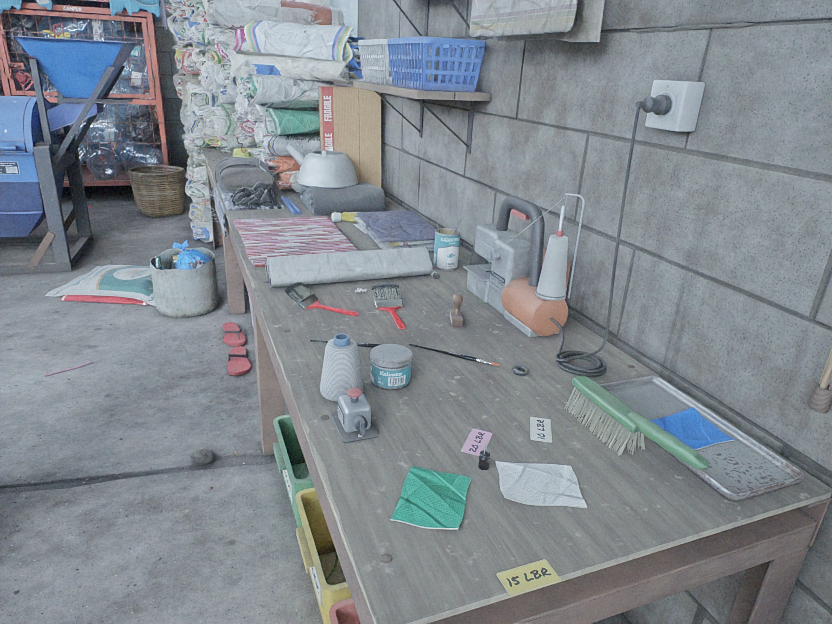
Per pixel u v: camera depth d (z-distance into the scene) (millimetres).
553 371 1174
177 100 5834
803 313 909
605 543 750
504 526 769
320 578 1202
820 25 844
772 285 953
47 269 3329
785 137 909
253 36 2419
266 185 2467
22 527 1566
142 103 4692
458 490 827
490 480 854
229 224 2112
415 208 2386
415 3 2184
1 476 1747
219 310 2961
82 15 4339
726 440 967
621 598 769
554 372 1171
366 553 715
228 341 2614
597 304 1372
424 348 1233
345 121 2494
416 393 1070
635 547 746
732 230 1013
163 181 4467
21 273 3299
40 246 3267
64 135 3523
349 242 1916
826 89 845
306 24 2658
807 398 917
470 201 1927
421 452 907
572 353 1231
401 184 2510
